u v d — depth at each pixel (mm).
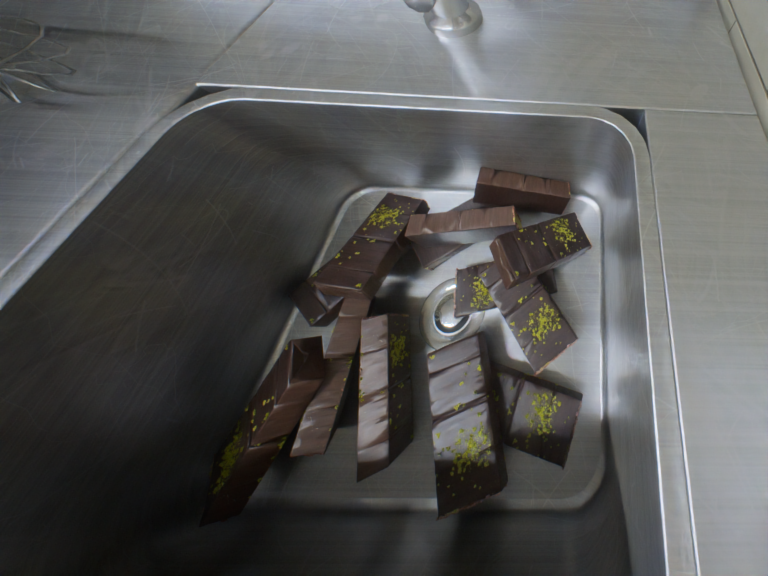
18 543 144
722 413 132
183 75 213
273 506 218
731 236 174
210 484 204
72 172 172
